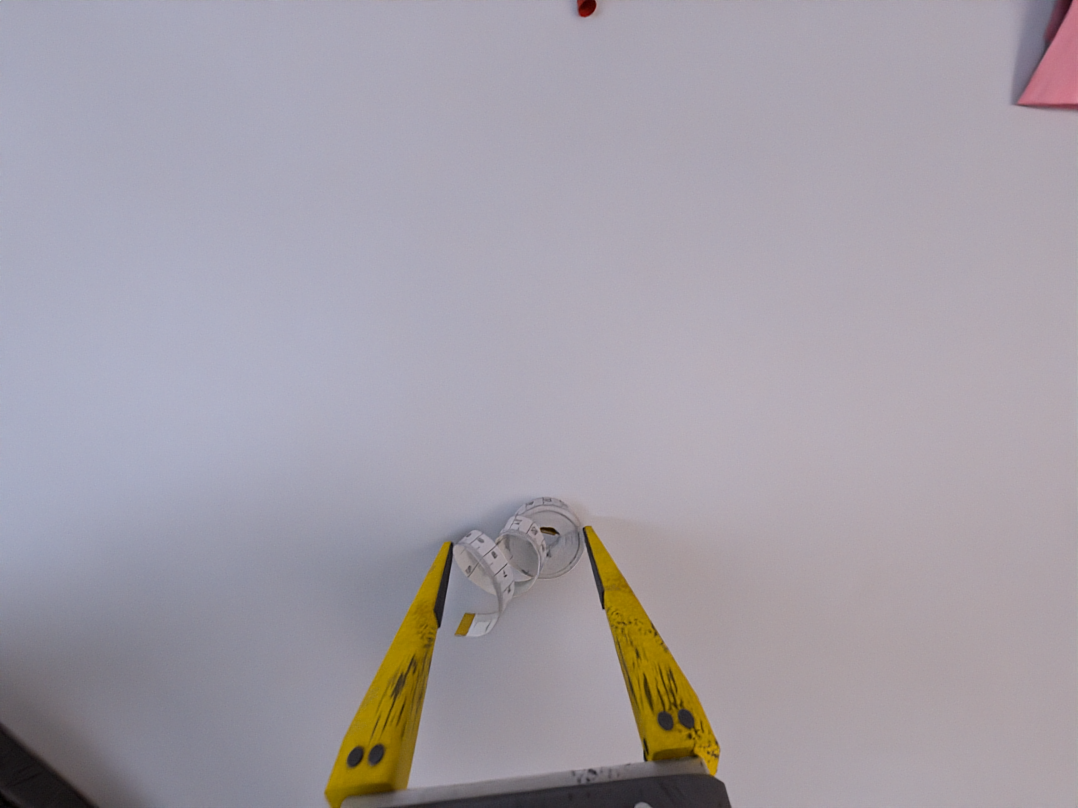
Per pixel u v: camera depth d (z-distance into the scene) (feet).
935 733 0.711
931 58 0.568
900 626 0.682
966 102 0.577
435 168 0.573
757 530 0.654
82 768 0.685
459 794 0.309
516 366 0.612
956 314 0.616
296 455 0.622
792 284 0.605
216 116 0.558
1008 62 0.571
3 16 0.537
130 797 0.694
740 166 0.581
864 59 0.566
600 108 0.567
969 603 0.679
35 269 0.579
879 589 0.673
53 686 0.664
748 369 0.620
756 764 0.711
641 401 0.623
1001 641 0.690
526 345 0.608
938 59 0.568
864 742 0.710
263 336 0.598
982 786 0.727
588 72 0.561
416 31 0.550
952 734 0.712
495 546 0.564
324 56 0.552
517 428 0.624
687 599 0.668
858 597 0.674
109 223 0.573
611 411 0.624
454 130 0.567
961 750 0.717
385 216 0.580
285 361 0.604
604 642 0.675
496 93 0.562
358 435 0.620
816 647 0.684
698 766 0.311
